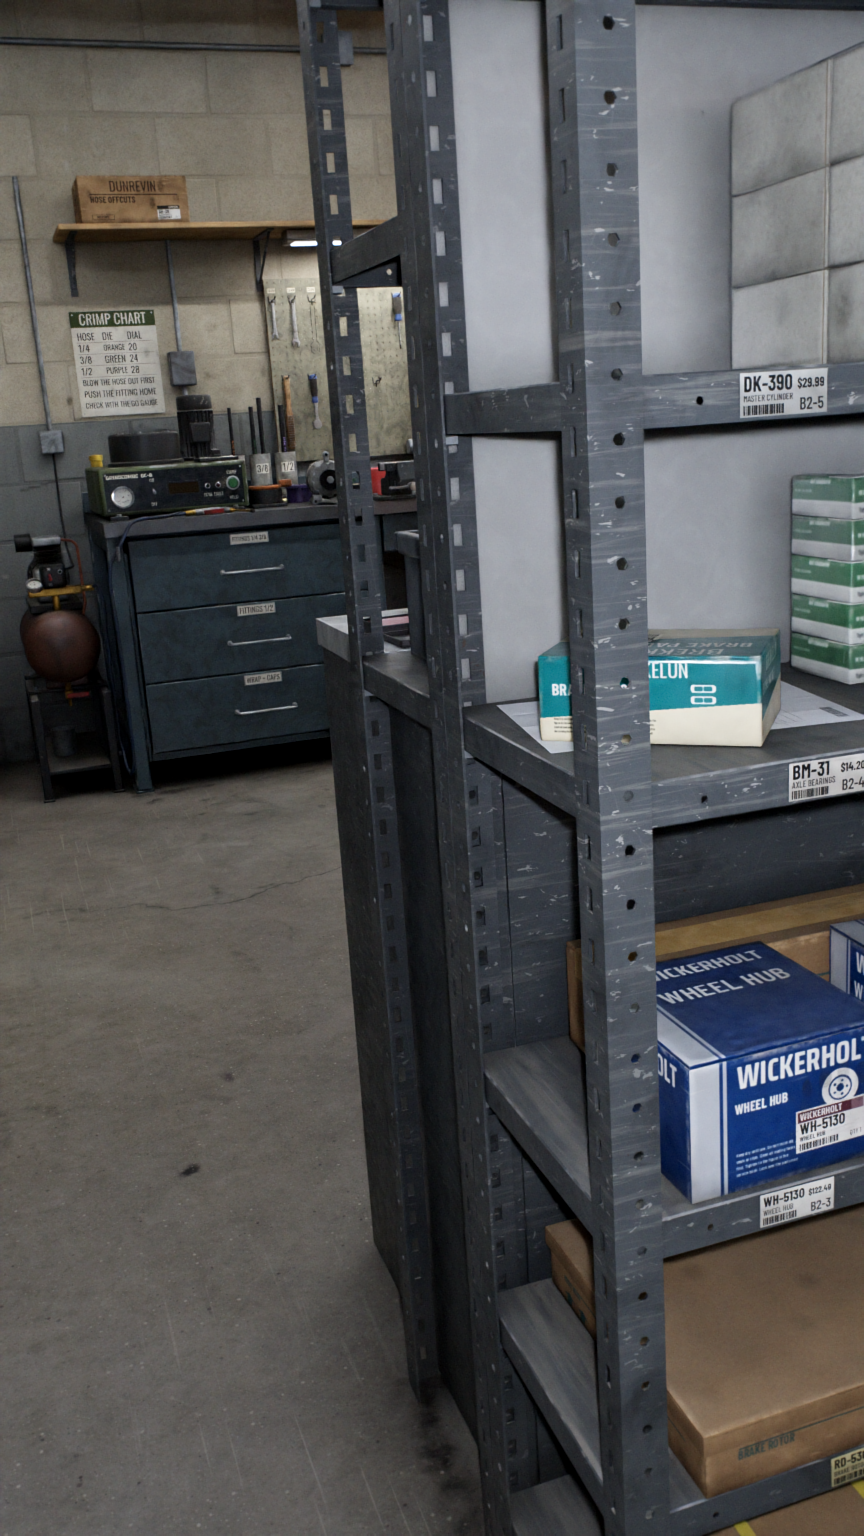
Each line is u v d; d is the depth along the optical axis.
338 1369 1.687
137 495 4.338
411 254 1.058
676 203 1.110
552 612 1.155
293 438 5.039
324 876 3.517
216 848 3.814
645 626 0.847
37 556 4.480
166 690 4.399
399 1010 1.604
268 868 3.611
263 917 3.252
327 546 4.471
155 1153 2.219
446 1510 1.462
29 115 4.547
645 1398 0.989
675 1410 1.058
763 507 1.201
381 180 4.977
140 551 4.272
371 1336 1.743
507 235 1.069
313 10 1.249
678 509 1.174
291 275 4.944
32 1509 1.502
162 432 4.435
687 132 1.100
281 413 4.939
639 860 0.884
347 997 2.768
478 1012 1.176
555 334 1.101
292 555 4.438
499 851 1.205
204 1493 1.507
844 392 0.860
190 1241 1.972
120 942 3.152
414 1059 1.555
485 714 1.108
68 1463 1.565
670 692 0.957
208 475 4.398
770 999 1.045
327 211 1.311
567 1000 1.264
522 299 1.085
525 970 1.241
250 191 4.833
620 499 1.153
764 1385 1.065
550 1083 1.164
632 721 0.859
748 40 1.100
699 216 1.119
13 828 4.145
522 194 1.066
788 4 1.089
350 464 1.374
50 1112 2.377
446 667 1.121
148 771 4.450
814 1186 1.001
